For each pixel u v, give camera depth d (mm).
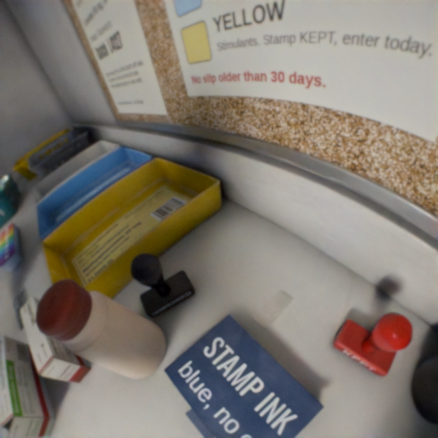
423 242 126
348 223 172
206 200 244
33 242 322
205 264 234
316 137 138
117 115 327
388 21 51
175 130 246
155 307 196
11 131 494
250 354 166
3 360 141
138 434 152
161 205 293
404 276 160
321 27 71
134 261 159
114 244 263
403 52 58
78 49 234
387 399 145
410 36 51
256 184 224
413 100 73
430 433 122
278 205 225
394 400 143
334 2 56
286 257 228
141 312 213
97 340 114
